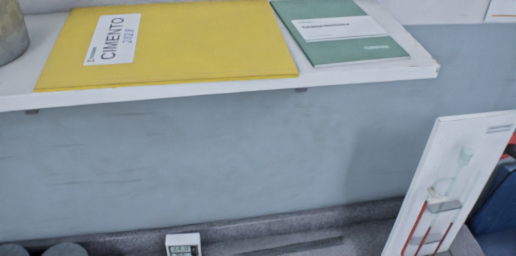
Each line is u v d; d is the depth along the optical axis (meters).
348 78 0.551
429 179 0.848
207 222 1.067
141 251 1.060
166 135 0.863
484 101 0.986
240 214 1.071
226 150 0.921
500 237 1.251
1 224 0.936
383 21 0.667
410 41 0.617
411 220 0.934
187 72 0.514
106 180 0.910
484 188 1.233
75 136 0.820
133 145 0.863
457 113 0.993
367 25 0.640
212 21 0.627
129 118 0.818
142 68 0.518
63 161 0.854
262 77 0.516
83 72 0.507
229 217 1.070
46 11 0.652
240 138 0.907
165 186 0.956
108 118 0.809
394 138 1.003
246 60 0.542
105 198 0.945
